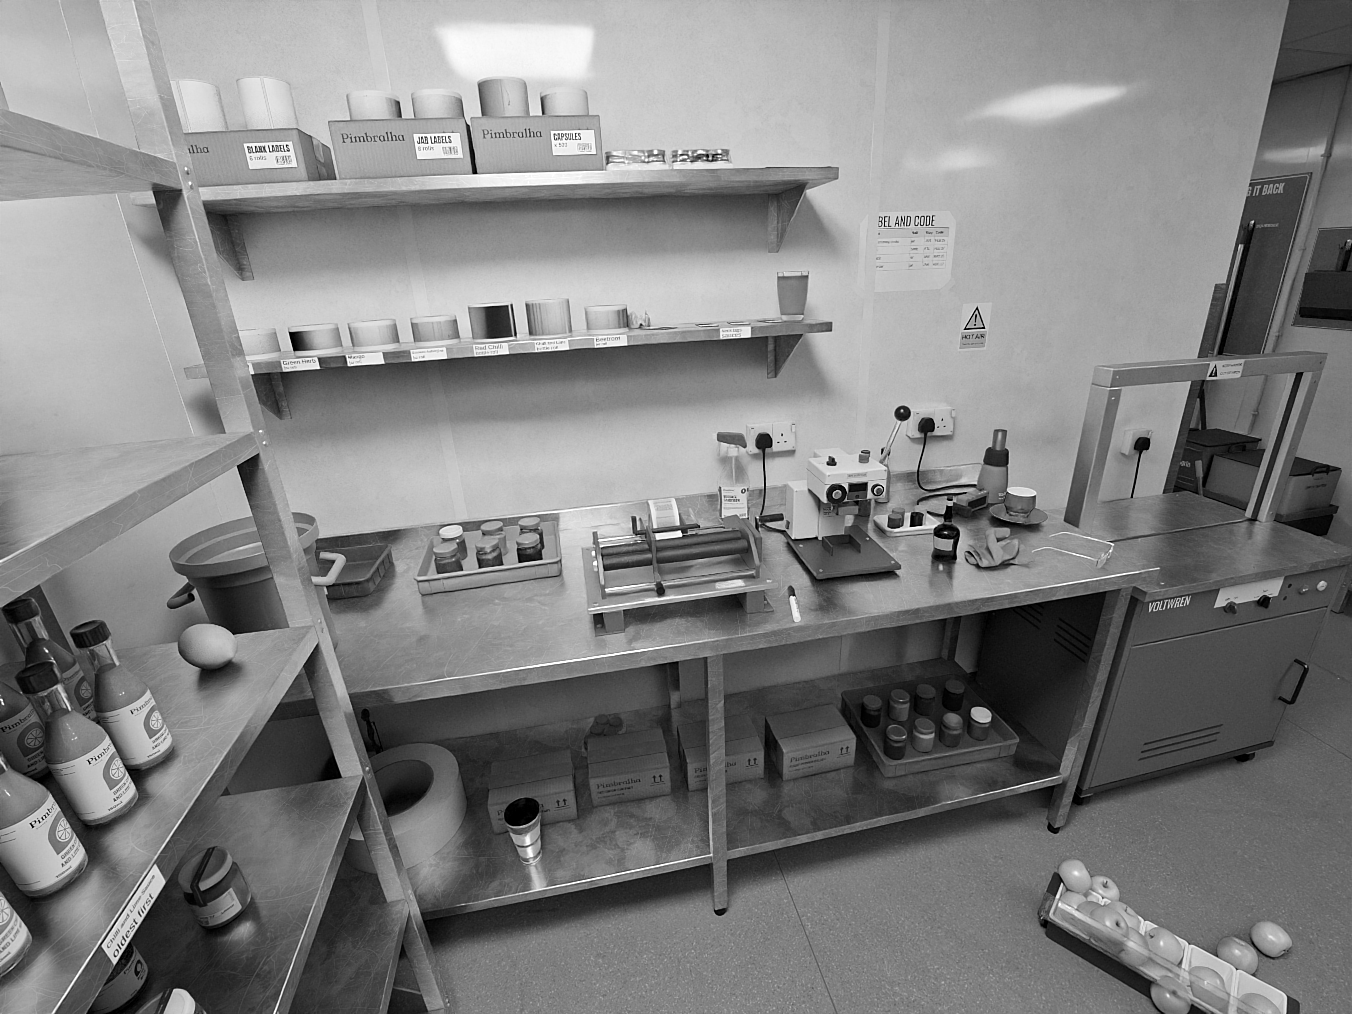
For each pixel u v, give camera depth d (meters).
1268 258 3.170
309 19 1.231
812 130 1.503
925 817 1.793
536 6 1.301
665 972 1.419
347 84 1.286
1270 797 1.766
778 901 1.573
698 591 1.229
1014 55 1.527
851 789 1.643
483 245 1.455
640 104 1.410
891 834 1.745
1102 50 1.564
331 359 1.264
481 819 1.604
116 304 1.115
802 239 1.596
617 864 1.462
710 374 1.680
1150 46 1.583
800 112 1.483
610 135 1.422
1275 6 1.605
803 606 1.280
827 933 1.487
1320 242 2.923
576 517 1.732
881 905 1.546
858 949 1.445
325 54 1.259
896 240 1.644
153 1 1.167
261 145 1.121
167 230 0.674
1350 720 2.034
